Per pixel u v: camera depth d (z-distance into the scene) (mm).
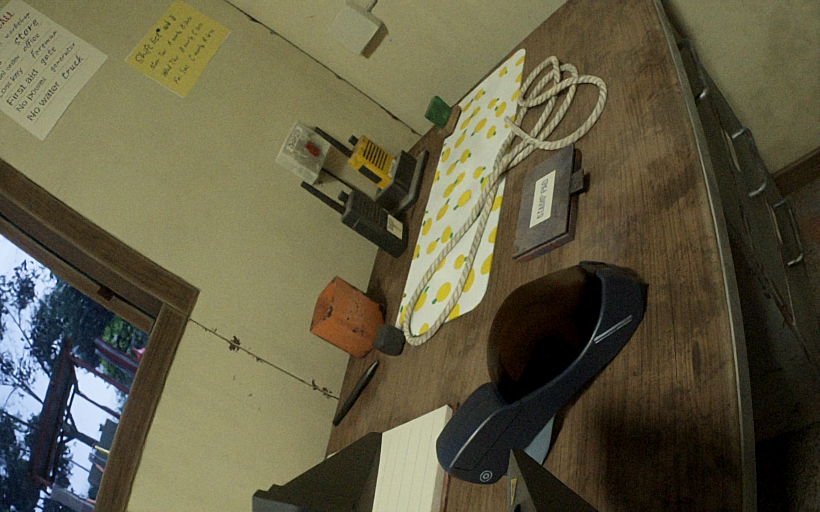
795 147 952
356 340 771
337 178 980
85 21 707
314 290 881
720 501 260
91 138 678
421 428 552
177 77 817
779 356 646
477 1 893
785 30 749
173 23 840
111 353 4616
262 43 974
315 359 840
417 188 916
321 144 951
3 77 570
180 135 795
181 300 715
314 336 852
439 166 888
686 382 321
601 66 583
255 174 874
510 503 194
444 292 670
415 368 651
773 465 847
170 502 610
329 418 820
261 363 776
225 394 721
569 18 719
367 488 165
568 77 642
